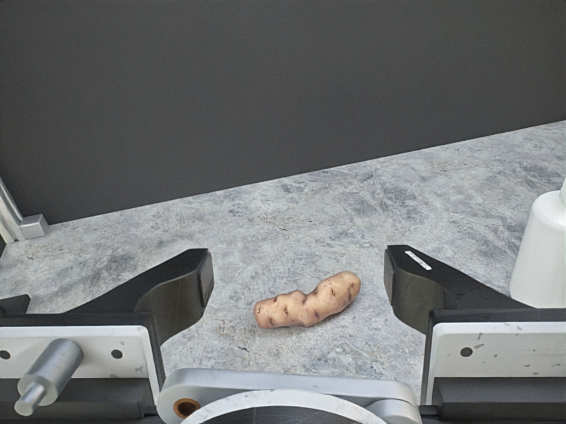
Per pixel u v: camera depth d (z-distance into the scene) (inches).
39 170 26.88
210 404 3.36
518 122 33.06
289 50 26.13
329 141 30.31
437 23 27.24
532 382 4.19
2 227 27.18
